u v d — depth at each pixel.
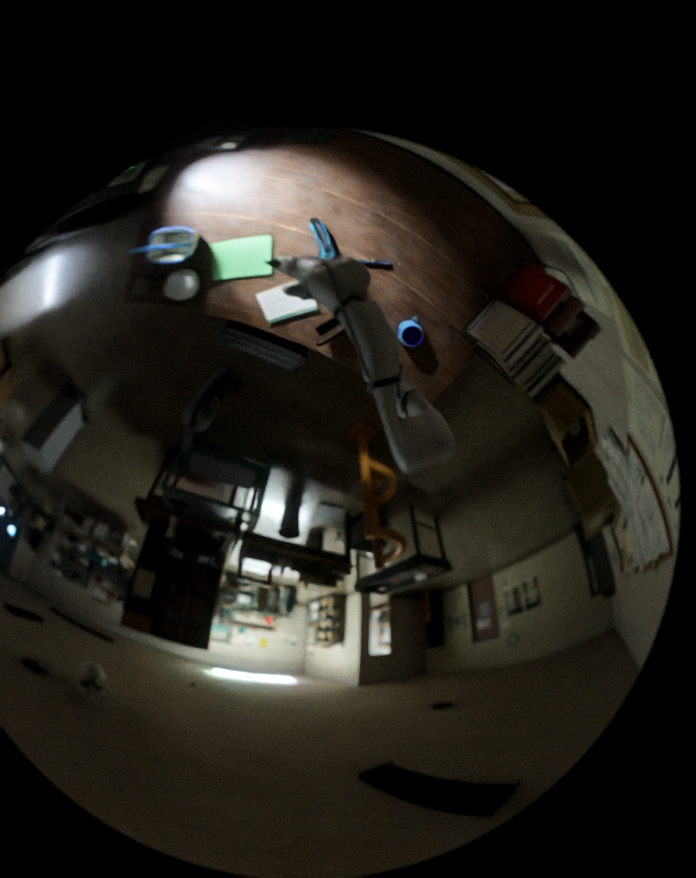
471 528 3.477
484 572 5.594
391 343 0.286
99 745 0.495
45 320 0.733
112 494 3.452
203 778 0.702
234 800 0.530
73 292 0.682
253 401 1.946
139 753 0.691
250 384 1.801
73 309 0.835
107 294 0.881
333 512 3.316
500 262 0.308
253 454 2.508
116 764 0.410
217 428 2.217
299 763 1.193
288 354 0.889
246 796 0.603
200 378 1.738
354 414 1.989
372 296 0.632
